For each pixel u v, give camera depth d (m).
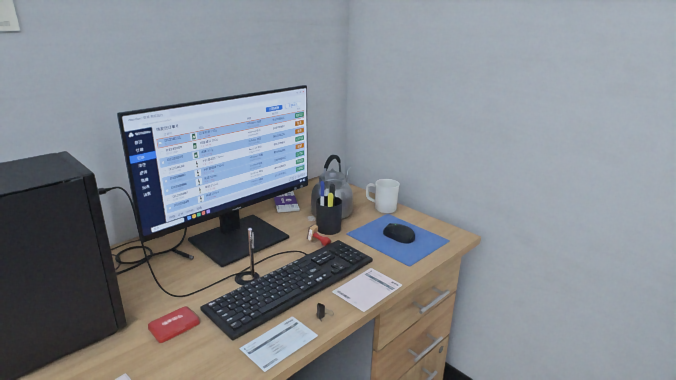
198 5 1.216
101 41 1.074
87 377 0.812
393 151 1.643
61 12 0.999
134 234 1.283
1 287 0.735
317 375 1.428
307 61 1.548
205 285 1.078
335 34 1.603
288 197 1.543
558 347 1.373
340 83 1.695
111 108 1.136
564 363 1.373
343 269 1.123
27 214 0.730
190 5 1.200
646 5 0.991
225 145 1.155
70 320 0.834
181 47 1.217
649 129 1.050
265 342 0.904
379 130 1.665
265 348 0.888
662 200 1.069
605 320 1.246
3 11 0.924
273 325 0.952
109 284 0.870
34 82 1.002
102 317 0.878
